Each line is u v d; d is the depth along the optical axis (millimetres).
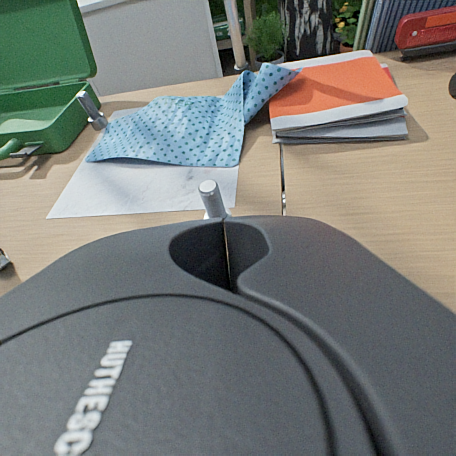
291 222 72
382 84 390
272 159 386
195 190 375
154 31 1523
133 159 450
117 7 1426
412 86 430
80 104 541
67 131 510
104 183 424
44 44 586
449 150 334
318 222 69
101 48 1544
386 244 273
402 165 334
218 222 94
